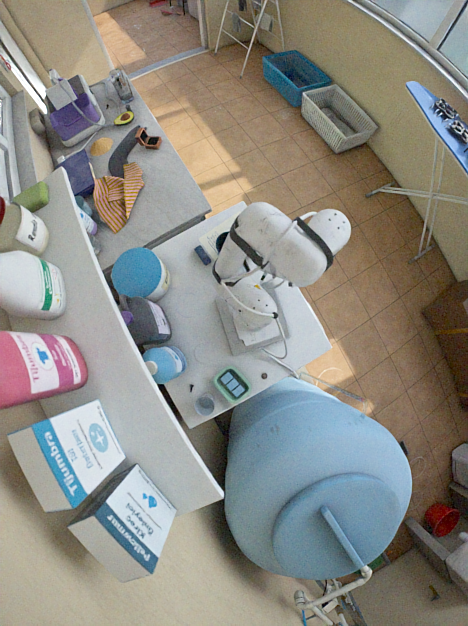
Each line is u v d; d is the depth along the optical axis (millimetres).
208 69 2054
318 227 434
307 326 880
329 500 503
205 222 927
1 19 730
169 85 2022
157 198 930
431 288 1764
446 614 659
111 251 904
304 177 1873
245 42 2130
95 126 943
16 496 220
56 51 1316
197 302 890
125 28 2231
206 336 875
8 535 169
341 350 1706
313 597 862
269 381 856
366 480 514
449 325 1483
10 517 190
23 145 702
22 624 88
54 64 1418
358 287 1763
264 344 859
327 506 501
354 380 1679
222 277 582
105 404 374
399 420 1636
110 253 903
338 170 1886
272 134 1929
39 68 1323
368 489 505
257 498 581
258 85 2016
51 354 303
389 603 1041
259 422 849
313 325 880
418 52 946
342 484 513
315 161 1895
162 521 298
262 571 688
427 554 1203
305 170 1882
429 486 1549
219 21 1777
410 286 1765
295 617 570
